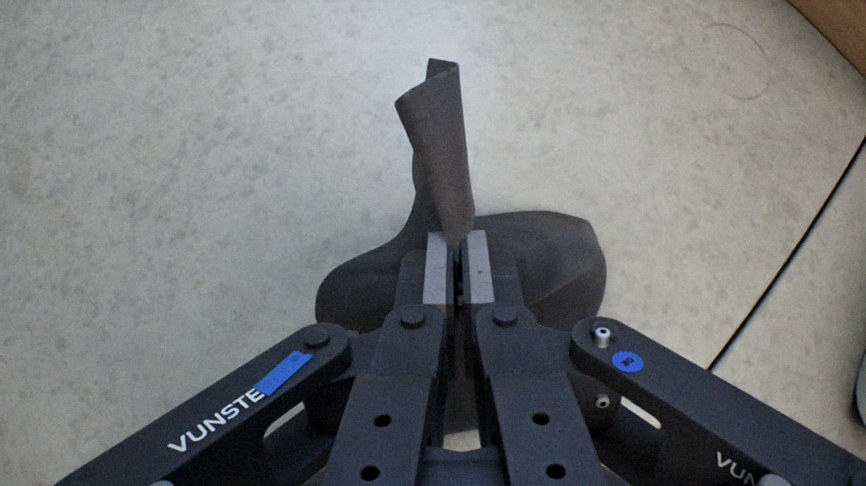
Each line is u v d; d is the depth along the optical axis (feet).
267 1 0.887
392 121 0.844
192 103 0.833
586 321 0.309
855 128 0.906
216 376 0.735
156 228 0.780
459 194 0.415
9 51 0.841
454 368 0.370
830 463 0.198
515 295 0.368
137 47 0.853
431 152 0.408
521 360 0.282
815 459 0.201
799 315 0.807
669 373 0.263
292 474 0.292
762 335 0.796
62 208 0.778
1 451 0.683
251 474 0.264
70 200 0.782
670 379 0.259
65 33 0.854
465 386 0.748
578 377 0.292
